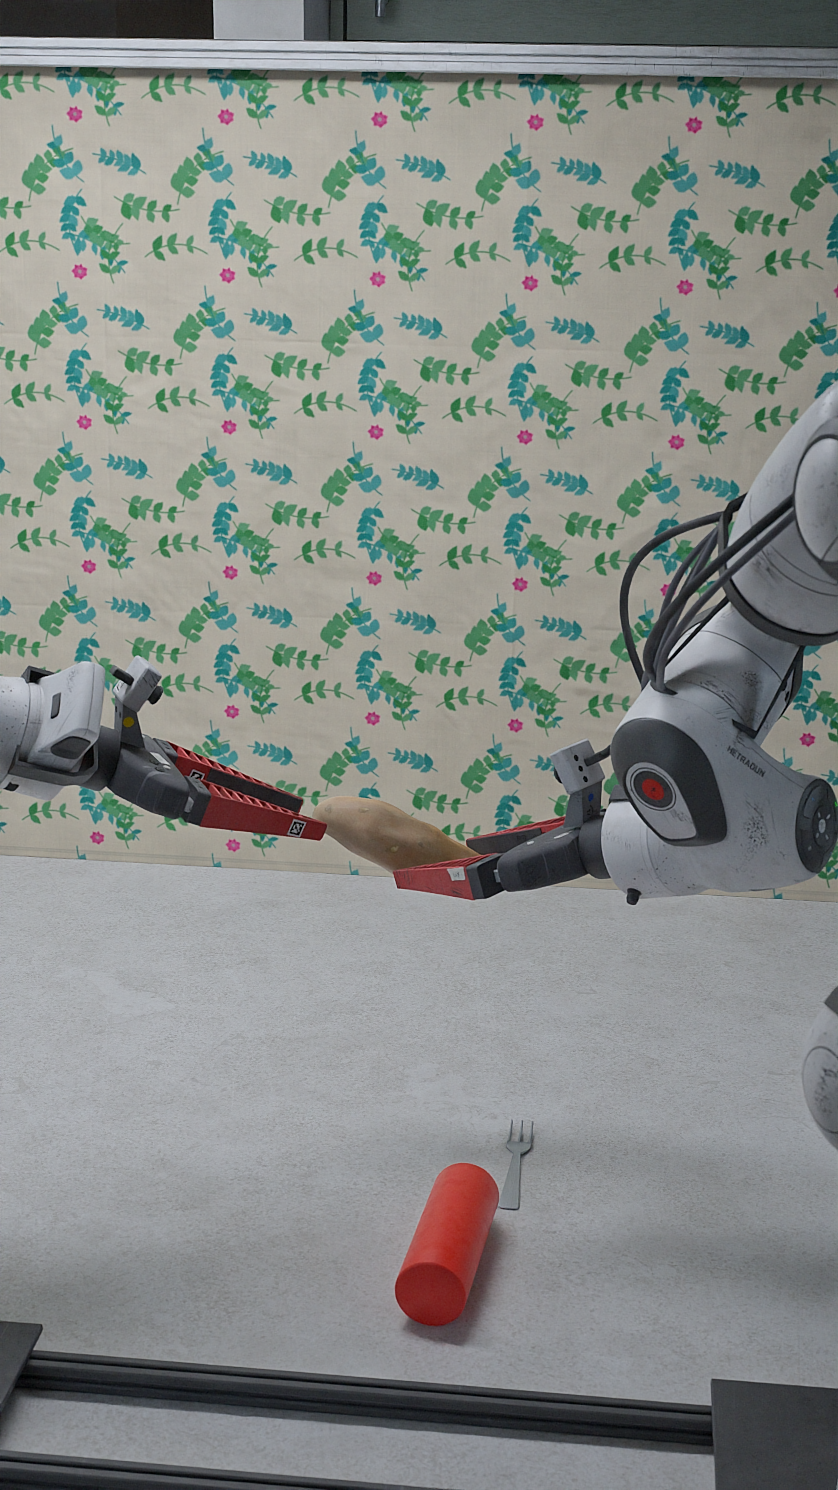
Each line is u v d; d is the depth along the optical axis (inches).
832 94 83.19
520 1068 76.20
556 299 86.86
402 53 83.77
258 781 67.34
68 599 93.30
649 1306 60.88
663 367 87.19
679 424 87.82
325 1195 66.88
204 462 90.69
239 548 91.67
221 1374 56.03
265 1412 55.53
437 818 94.39
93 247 88.45
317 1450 53.97
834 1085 43.41
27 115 87.12
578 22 91.65
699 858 58.61
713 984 84.06
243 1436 54.49
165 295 88.71
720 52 82.12
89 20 241.24
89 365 90.00
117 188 87.59
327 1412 55.45
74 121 86.97
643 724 56.73
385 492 90.16
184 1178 67.80
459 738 93.13
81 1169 68.26
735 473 88.16
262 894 93.03
